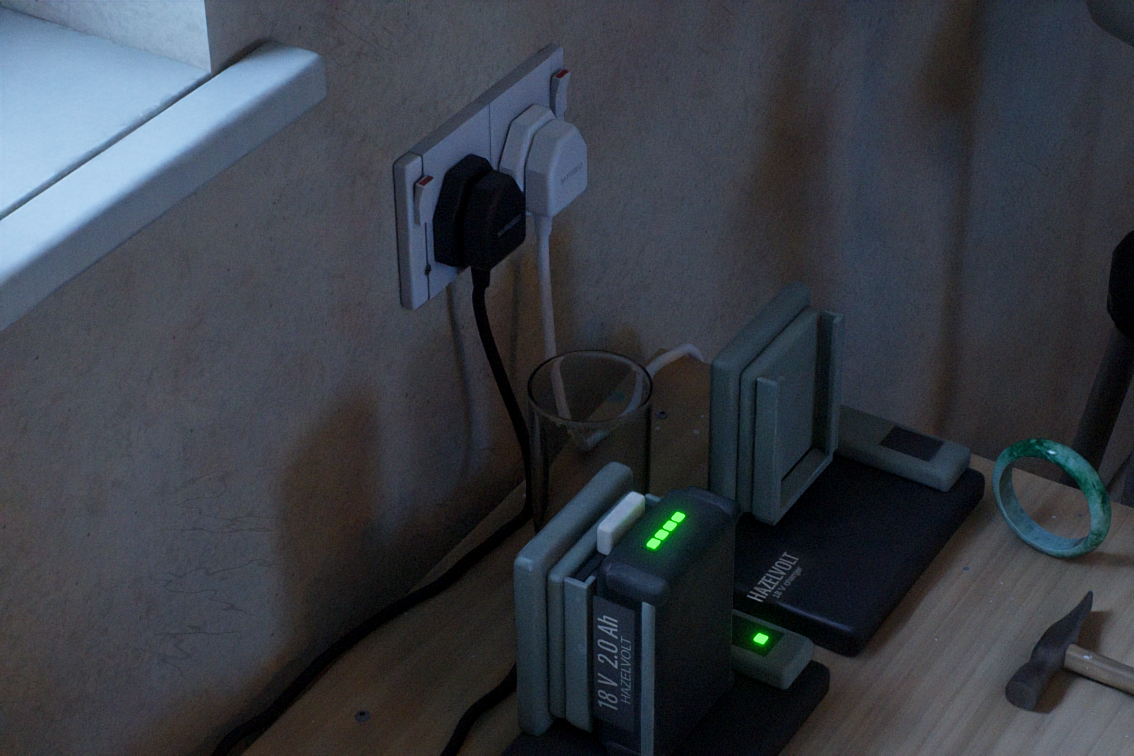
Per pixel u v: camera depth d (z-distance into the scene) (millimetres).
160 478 1197
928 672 1326
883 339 1975
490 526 1426
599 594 1194
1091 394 1664
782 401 1333
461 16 1302
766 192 1698
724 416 1342
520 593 1209
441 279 1347
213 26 1127
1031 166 2156
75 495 1144
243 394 1235
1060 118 2184
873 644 1344
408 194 1293
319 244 1253
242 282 1206
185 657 1262
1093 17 1805
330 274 1269
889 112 1843
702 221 1626
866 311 1925
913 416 2091
